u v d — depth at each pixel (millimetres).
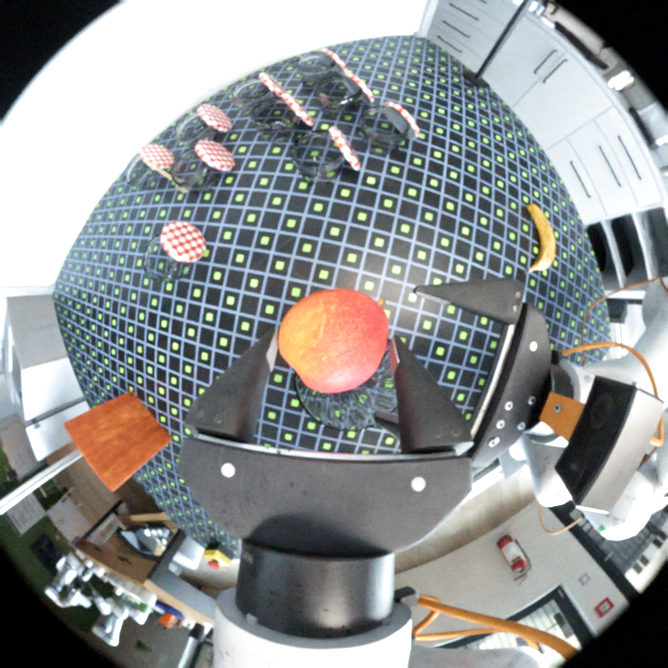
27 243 173
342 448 387
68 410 786
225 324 360
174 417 388
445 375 366
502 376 139
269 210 334
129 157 294
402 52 260
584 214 692
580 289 336
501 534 1222
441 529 1299
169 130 300
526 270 328
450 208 328
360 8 141
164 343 367
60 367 583
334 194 330
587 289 335
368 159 319
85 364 381
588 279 331
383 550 56
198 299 355
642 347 87
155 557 1231
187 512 433
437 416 98
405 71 275
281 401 376
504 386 133
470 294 136
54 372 546
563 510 1051
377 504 68
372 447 386
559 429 96
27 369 351
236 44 176
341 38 243
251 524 60
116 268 347
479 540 1309
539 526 1013
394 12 154
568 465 72
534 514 1159
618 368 113
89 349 375
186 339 365
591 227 827
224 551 433
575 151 490
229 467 74
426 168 318
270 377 371
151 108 217
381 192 328
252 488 70
